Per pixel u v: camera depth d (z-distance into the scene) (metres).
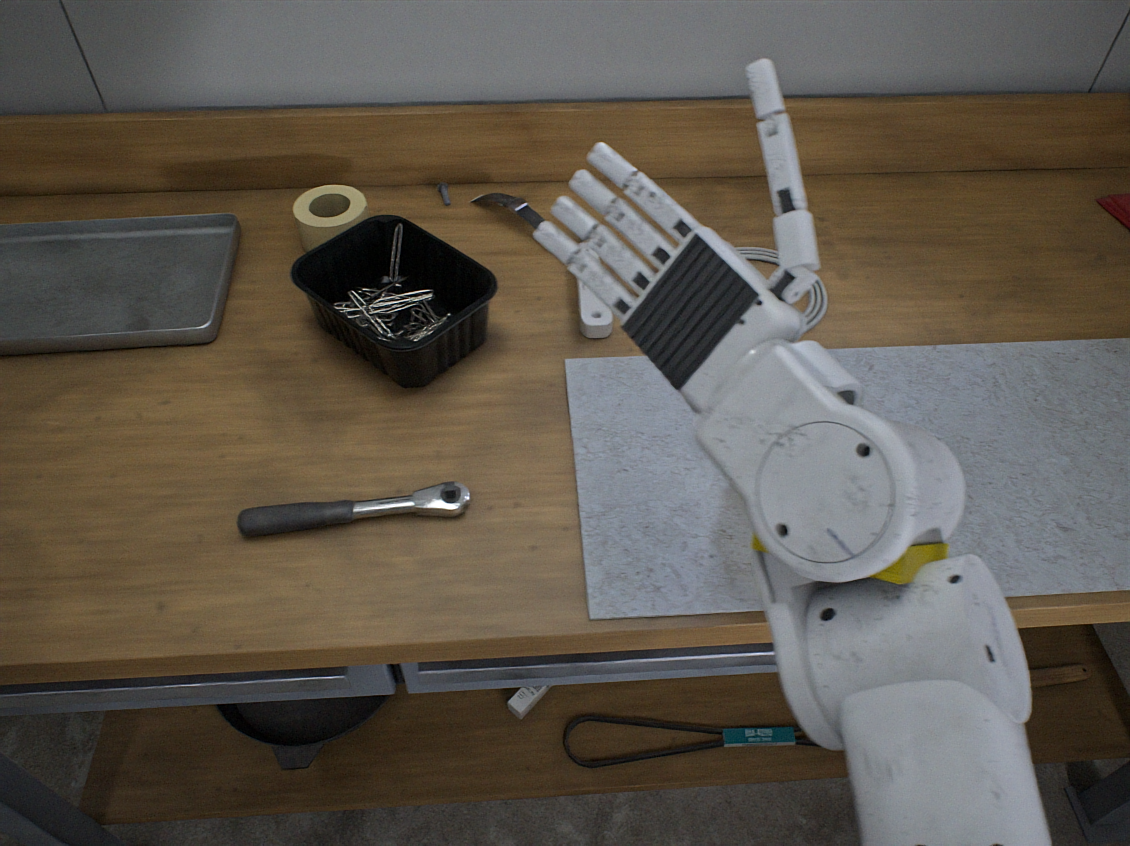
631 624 0.689
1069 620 0.725
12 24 0.930
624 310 0.528
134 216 1.036
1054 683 1.374
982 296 0.961
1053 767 1.502
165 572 0.713
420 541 0.737
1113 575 0.721
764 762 1.305
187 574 0.712
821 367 0.434
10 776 1.024
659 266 0.513
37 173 1.037
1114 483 0.786
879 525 0.372
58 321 0.908
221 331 0.905
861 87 1.055
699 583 0.711
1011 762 0.354
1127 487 0.783
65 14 0.928
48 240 0.997
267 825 1.421
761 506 0.408
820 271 0.986
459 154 1.057
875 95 1.065
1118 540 0.745
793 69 1.032
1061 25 1.011
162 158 1.034
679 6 0.965
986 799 0.344
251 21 0.946
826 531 0.387
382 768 1.291
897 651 0.381
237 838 1.407
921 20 0.996
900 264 0.996
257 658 0.677
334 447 0.804
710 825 1.431
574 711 1.353
